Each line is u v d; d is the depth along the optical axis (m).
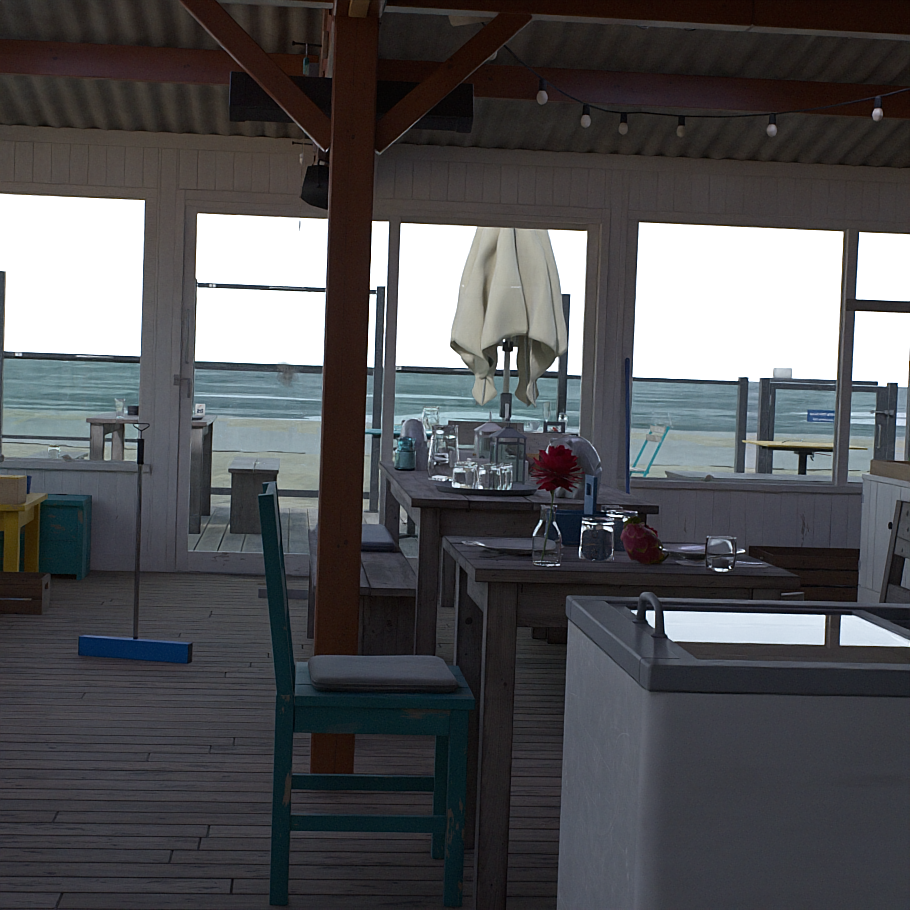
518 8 4.877
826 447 12.187
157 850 4.260
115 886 3.958
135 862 4.153
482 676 3.809
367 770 5.185
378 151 4.879
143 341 9.773
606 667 2.184
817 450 12.452
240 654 7.161
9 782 4.881
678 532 10.086
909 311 10.134
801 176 10.043
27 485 9.076
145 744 5.434
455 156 9.861
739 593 3.840
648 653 2.013
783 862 1.959
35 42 8.349
